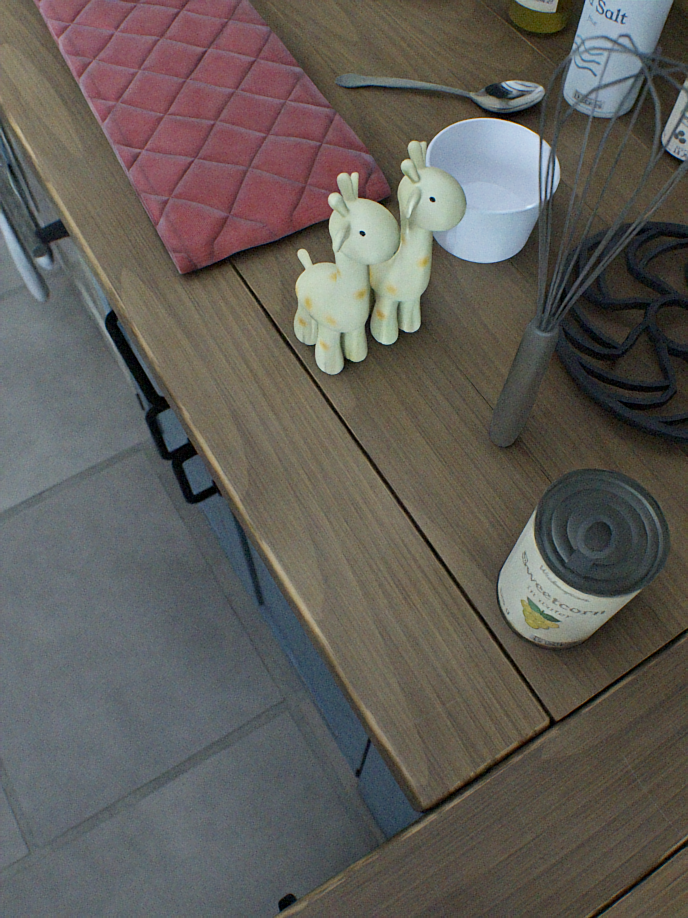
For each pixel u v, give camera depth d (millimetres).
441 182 411
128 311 546
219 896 1192
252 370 526
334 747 1299
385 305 504
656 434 490
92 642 1367
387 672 438
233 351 533
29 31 688
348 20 704
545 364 418
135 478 1511
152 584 1417
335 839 1235
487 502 487
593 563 367
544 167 557
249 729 1310
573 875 393
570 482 386
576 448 506
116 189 599
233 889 1197
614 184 616
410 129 638
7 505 1478
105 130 610
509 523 481
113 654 1358
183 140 597
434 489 490
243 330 541
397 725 425
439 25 704
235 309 549
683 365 539
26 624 1377
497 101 655
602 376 507
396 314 520
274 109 617
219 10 677
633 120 314
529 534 383
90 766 1272
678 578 468
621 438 511
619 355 515
